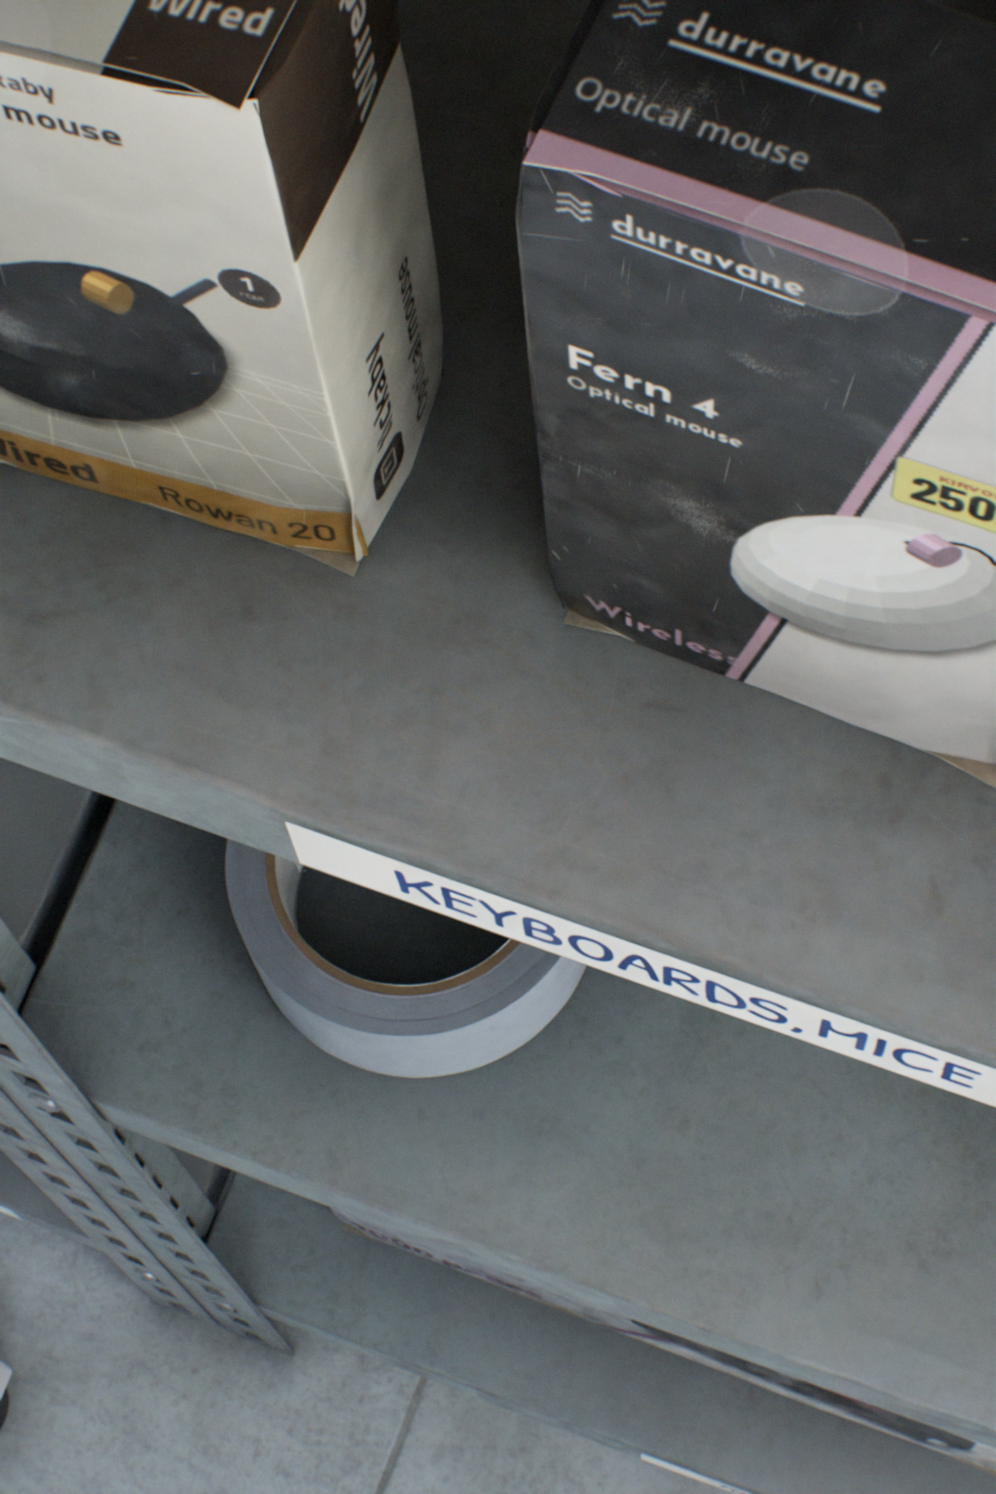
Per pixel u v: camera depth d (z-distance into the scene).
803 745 0.442
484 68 0.499
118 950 0.807
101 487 0.466
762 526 0.389
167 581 0.461
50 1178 0.976
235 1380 1.220
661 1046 0.785
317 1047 0.791
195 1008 0.798
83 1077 0.792
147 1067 0.792
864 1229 0.759
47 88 0.344
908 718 0.430
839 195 0.321
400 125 0.393
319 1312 1.110
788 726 0.443
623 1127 0.776
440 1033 0.744
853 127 0.325
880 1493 1.066
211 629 0.457
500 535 0.460
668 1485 1.189
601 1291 0.759
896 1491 1.066
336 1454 1.204
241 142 0.342
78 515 0.467
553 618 0.454
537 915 0.441
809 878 0.433
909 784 0.438
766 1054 0.782
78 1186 0.960
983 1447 1.019
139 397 0.424
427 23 0.504
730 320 0.340
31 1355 1.230
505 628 0.454
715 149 0.325
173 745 0.449
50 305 0.404
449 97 0.497
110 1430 1.214
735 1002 0.444
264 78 0.335
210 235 0.367
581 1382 1.092
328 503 0.440
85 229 0.377
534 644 0.452
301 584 0.459
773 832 0.436
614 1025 0.788
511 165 0.490
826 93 0.327
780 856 0.435
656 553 0.413
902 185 0.321
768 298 0.331
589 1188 0.769
